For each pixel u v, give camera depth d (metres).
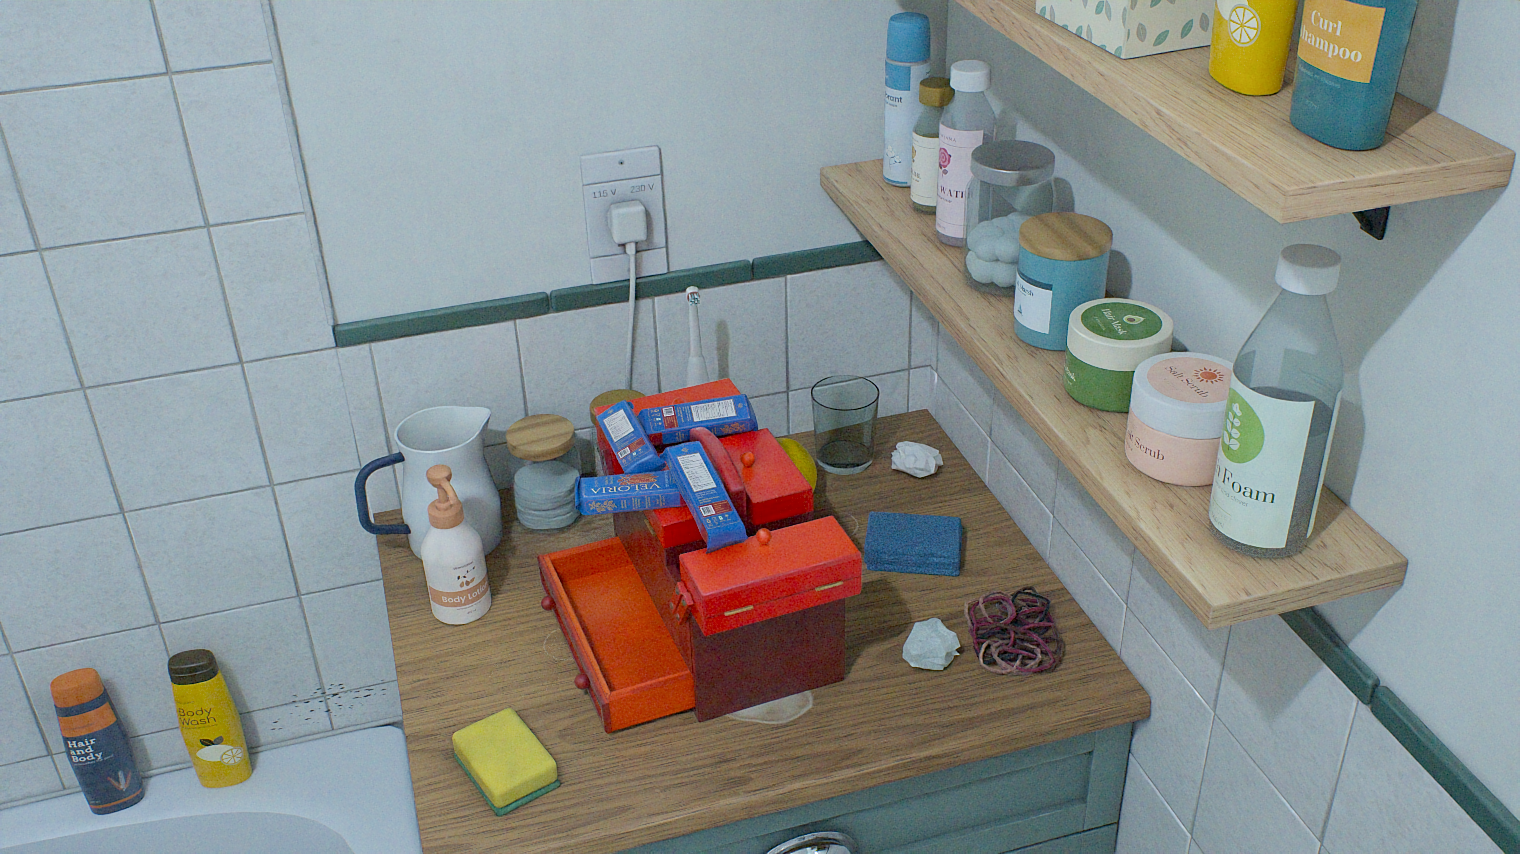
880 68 1.571
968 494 1.655
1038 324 1.230
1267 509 0.971
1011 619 1.437
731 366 1.698
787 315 1.688
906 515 1.576
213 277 1.464
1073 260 1.190
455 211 1.512
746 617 1.270
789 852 1.350
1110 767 1.440
